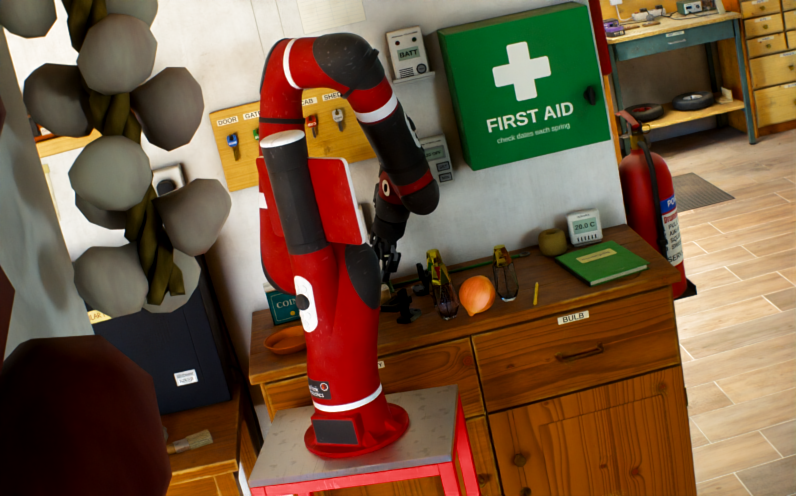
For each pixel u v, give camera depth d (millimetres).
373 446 2061
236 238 2695
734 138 6545
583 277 2451
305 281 2020
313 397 2102
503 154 2564
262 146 1961
